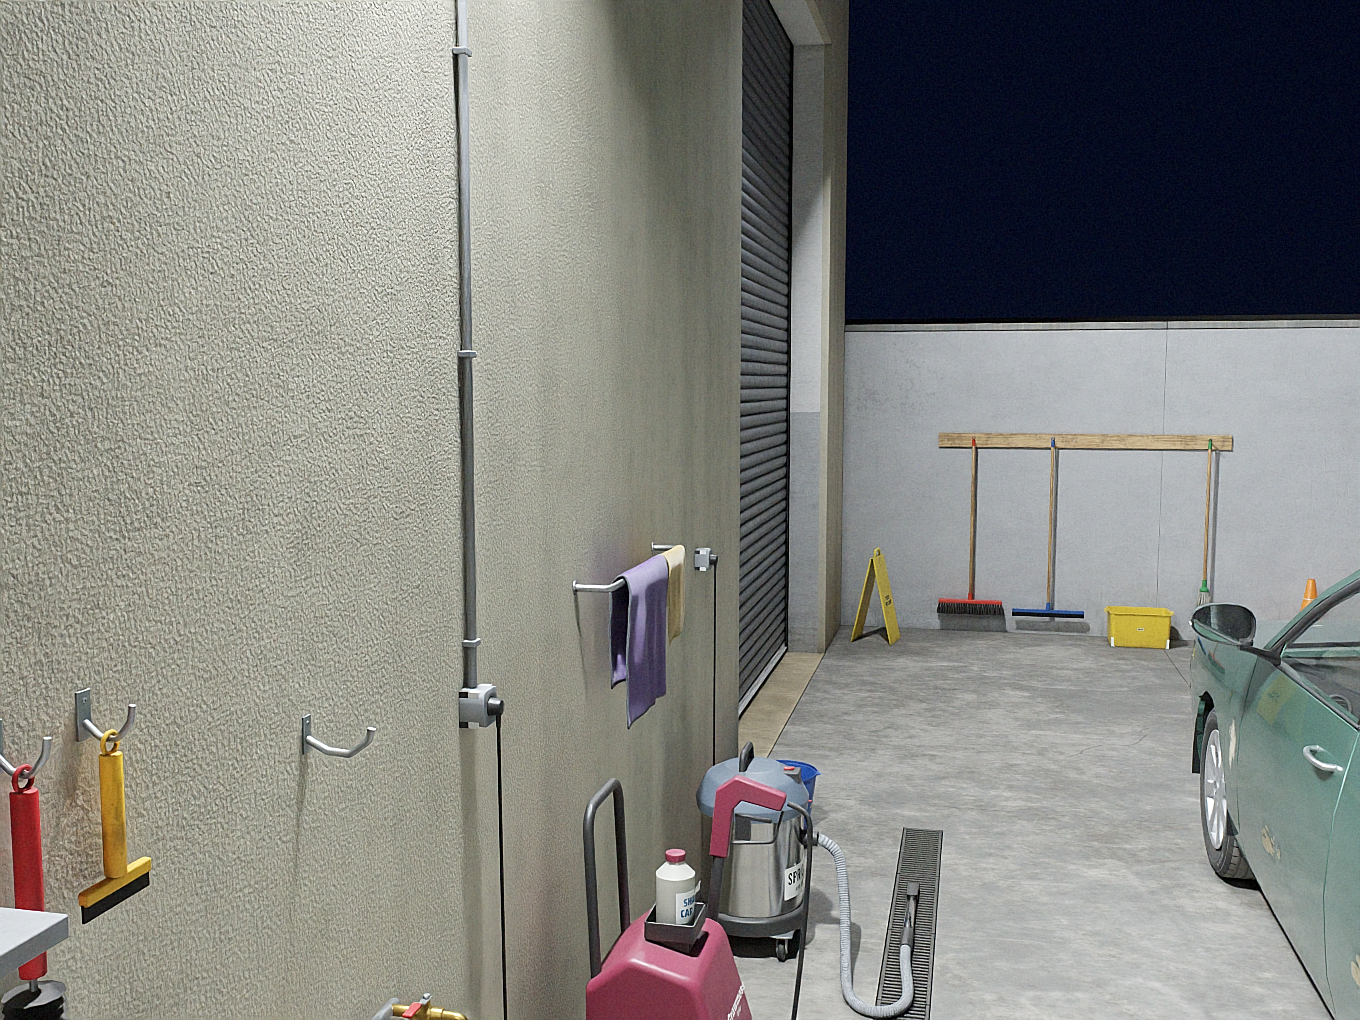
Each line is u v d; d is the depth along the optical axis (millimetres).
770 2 7295
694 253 4338
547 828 2946
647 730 3849
